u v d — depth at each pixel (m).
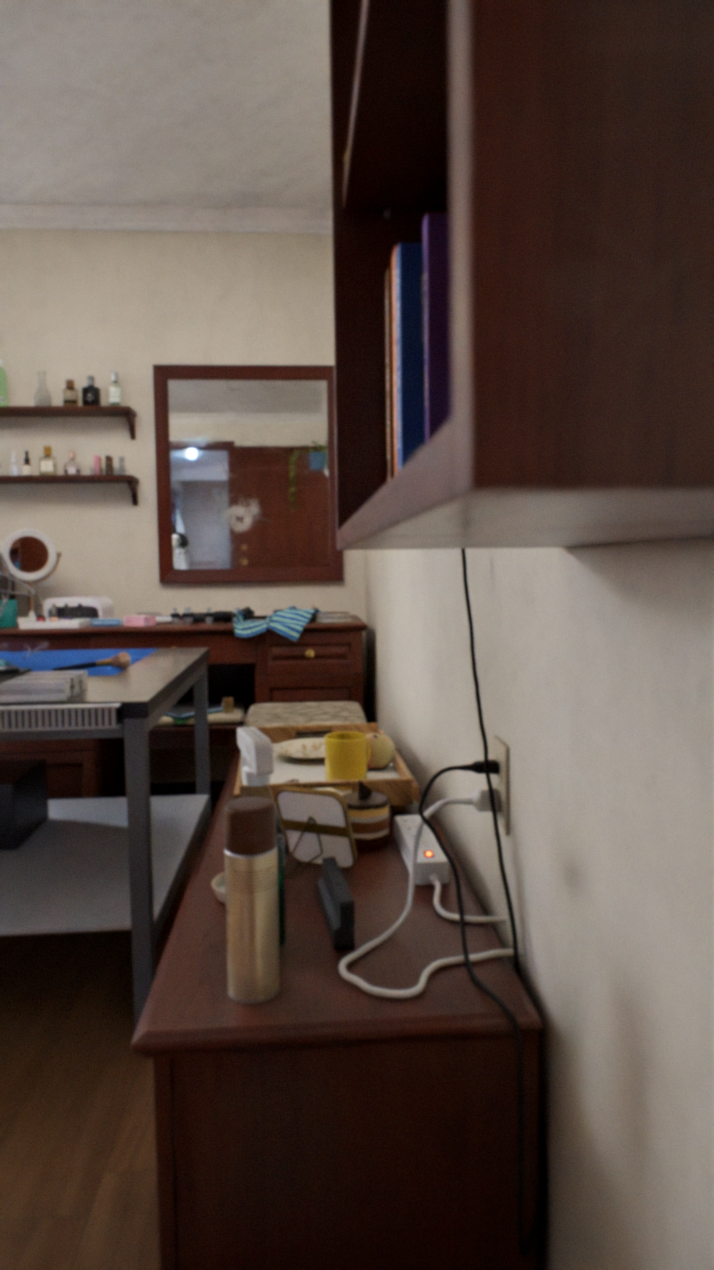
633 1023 0.631
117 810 2.428
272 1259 0.839
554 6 0.150
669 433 0.157
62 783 2.771
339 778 1.553
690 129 0.153
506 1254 0.858
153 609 3.246
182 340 3.180
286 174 2.848
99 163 2.753
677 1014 0.554
